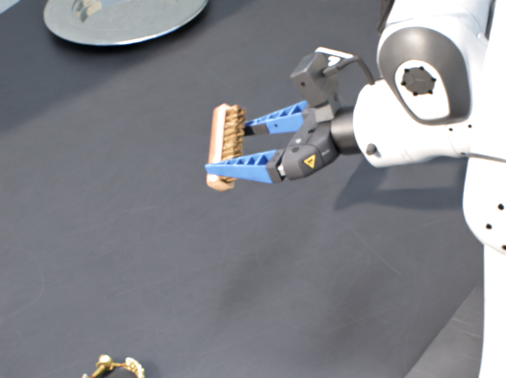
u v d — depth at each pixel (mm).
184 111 1807
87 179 1706
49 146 1778
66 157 1752
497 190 950
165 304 1494
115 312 1493
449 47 1186
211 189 1658
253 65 1882
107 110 1832
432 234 1537
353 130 1330
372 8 1972
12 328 1492
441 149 1284
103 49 1968
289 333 1432
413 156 1302
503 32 950
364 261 1513
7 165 1753
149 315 1482
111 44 1931
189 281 1521
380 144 1302
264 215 1603
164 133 1770
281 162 1349
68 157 1751
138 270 1547
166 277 1531
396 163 1322
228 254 1552
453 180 1614
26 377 1425
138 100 1843
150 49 1952
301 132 1359
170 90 1855
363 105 1306
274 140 1727
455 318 1382
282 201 1621
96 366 1413
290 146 1343
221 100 1819
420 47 1188
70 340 1464
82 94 1873
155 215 1628
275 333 1435
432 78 1199
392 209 1583
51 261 1580
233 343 1430
